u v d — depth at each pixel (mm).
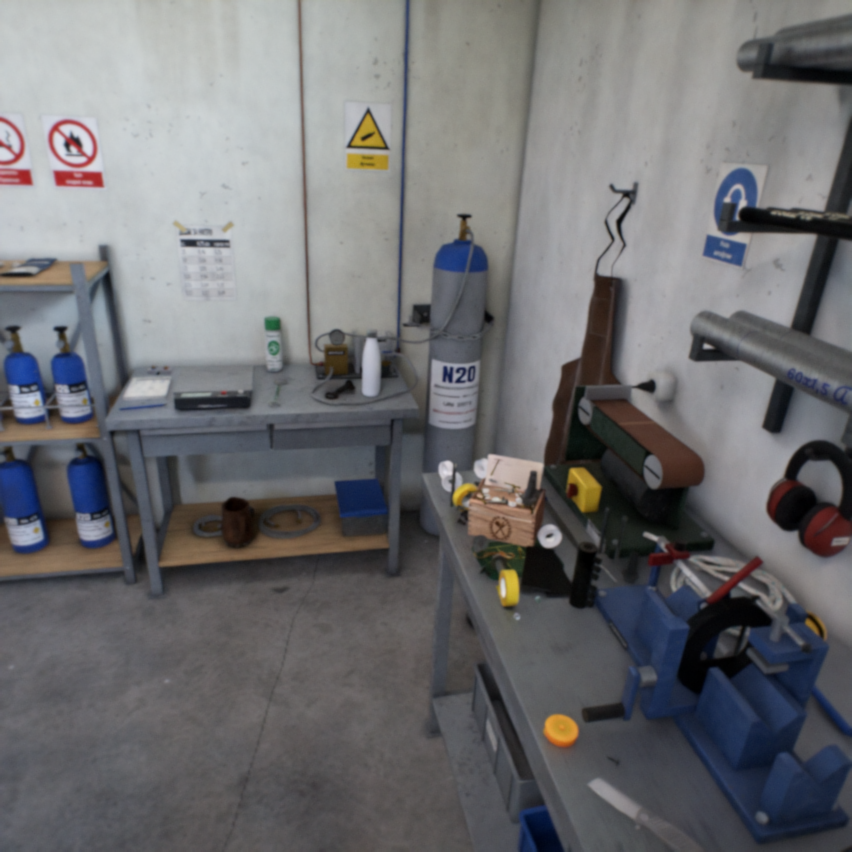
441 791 1876
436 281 2624
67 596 2572
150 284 2580
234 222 2549
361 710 2127
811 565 1285
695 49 1564
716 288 1528
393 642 2420
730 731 929
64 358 2353
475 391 2821
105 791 1829
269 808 1805
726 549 1480
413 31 2403
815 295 1226
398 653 2370
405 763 1955
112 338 2636
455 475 1564
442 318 2653
